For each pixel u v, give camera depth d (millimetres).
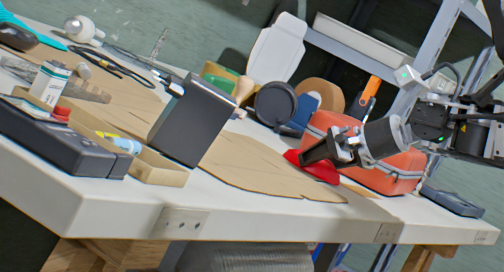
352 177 1790
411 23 3012
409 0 2990
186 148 1129
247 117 1967
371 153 1557
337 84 3049
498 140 1441
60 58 1468
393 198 1839
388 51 2518
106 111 1219
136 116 1296
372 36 3043
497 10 916
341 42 2566
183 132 1123
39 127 856
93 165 860
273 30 2329
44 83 1013
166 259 1193
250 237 1109
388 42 3023
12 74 1169
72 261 964
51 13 1873
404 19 3021
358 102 2203
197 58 2378
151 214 903
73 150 843
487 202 2839
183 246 1189
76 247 966
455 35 2961
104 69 1582
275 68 2406
